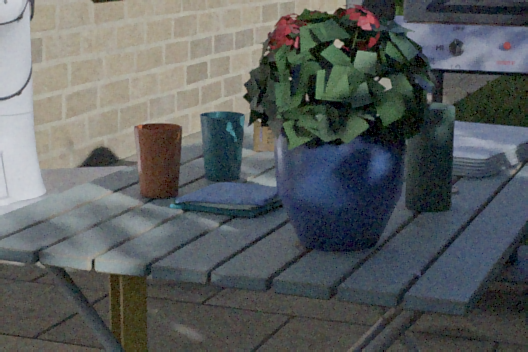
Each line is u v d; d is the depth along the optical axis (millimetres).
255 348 3209
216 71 6885
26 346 3209
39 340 3257
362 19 1403
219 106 6970
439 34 3331
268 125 1487
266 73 1439
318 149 1416
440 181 1677
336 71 1360
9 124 1901
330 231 1452
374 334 2231
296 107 1399
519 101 8006
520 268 3553
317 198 1431
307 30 1409
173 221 1621
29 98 1928
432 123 1658
